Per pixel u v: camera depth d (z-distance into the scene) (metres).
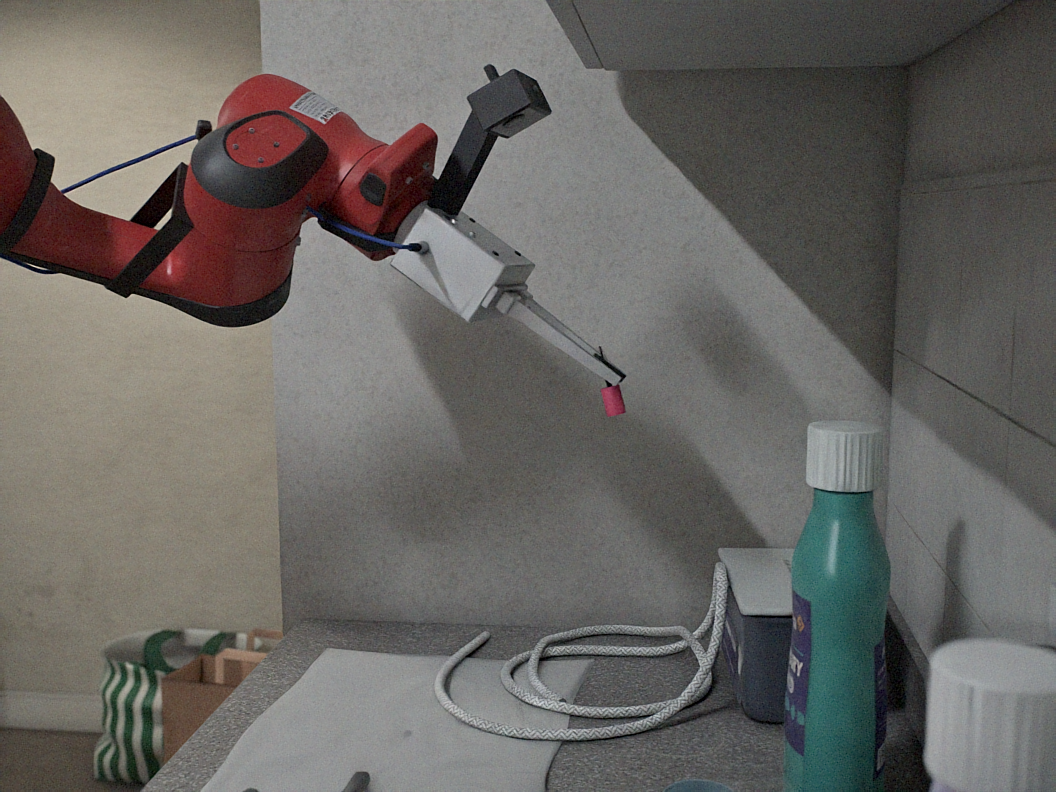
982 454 0.841
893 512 1.173
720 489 1.247
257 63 2.844
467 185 0.995
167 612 3.086
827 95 1.175
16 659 3.158
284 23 1.229
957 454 0.914
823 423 0.856
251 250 0.955
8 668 3.165
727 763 0.952
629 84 1.197
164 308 2.964
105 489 3.055
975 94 0.903
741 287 1.213
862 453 0.824
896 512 1.158
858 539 0.818
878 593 0.820
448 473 1.280
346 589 1.314
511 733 0.994
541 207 1.226
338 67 1.229
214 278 0.977
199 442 3.005
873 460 0.828
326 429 1.289
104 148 2.921
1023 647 0.452
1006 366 0.783
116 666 2.802
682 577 1.266
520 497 1.274
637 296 1.227
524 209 1.228
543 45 1.201
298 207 0.952
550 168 1.218
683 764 0.951
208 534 3.040
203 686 2.420
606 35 0.933
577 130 1.210
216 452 3.004
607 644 1.219
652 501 1.258
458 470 1.278
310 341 1.276
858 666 0.821
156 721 2.748
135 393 3.006
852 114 1.175
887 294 1.197
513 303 0.972
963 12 0.834
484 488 1.278
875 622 0.825
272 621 3.054
